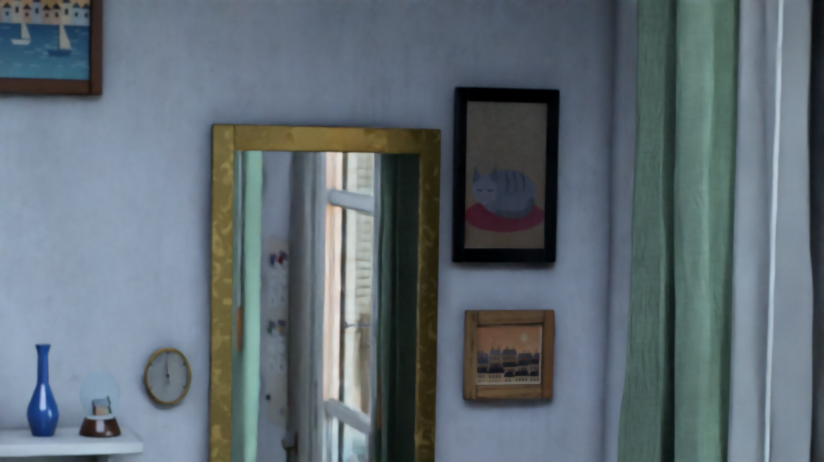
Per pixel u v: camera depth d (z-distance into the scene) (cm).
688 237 328.2
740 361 332.6
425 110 404.5
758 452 334.5
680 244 329.5
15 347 384.2
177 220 391.4
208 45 390.1
